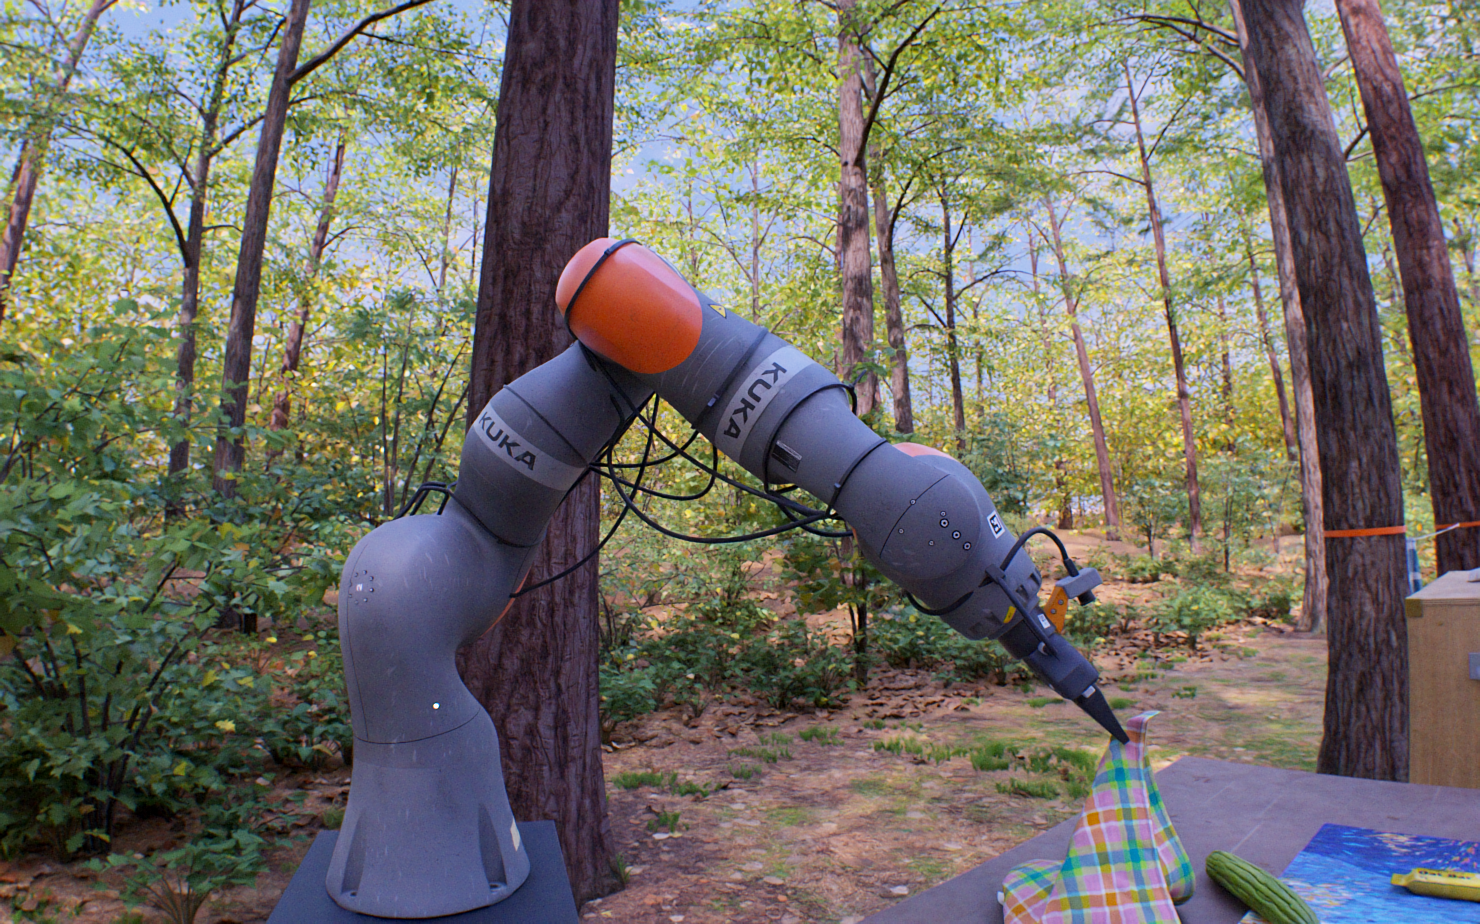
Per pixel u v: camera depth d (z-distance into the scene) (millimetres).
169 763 2589
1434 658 923
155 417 4148
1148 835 586
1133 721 632
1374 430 2572
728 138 37627
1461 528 4289
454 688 792
